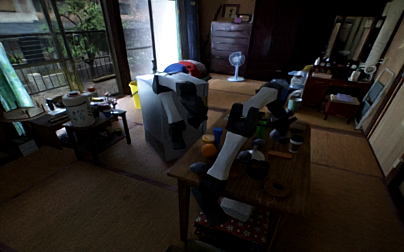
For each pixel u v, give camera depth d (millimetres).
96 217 1504
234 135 763
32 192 1693
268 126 1424
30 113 2089
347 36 3006
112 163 2052
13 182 1785
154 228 1441
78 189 1737
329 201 1700
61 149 2211
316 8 3873
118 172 1936
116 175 1901
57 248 1298
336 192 1792
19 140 2114
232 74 5269
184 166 1042
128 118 2944
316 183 1883
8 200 1614
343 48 3095
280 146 1230
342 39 3045
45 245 1313
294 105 3187
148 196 1693
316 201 1696
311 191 1794
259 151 1122
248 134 746
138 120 2898
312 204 1667
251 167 971
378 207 1659
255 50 4634
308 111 3362
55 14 2482
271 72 4748
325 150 2366
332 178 1949
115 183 1811
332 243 1379
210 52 5180
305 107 3404
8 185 1753
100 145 2042
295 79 4255
